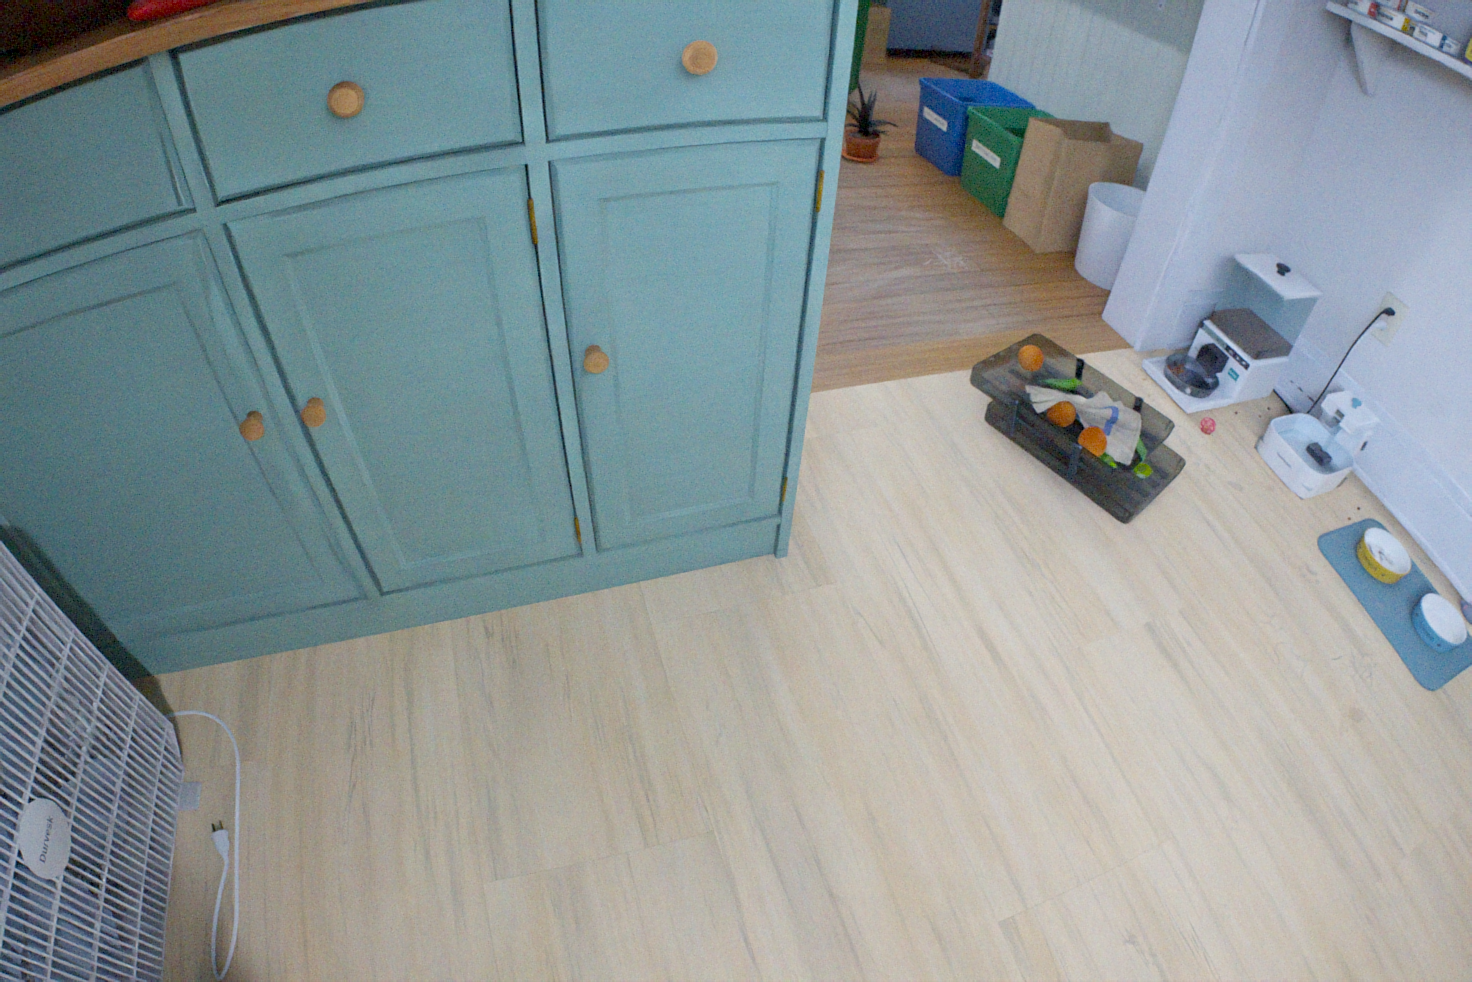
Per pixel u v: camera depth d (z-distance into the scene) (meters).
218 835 0.844
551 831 0.915
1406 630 1.144
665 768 0.986
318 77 0.542
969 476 1.395
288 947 0.770
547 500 0.997
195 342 0.677
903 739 1.024
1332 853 0.865
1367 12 1.005
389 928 0.806
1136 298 1.684
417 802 0.927
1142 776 0.976
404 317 0.748
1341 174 1.330
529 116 0.633
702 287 0.837
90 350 0.632
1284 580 1.235
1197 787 0.959
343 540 0.933
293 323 0.701
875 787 0.974
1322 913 0.804
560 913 0.842
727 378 0.945
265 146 0.566
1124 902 0.849
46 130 0.466
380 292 0.718
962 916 0.849
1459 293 1.121
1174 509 1.356
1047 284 1.935
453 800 0.934
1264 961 0.770
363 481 0.877
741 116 0.694
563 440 0.959
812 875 0.889
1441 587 1.224
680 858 0.900
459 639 1.111
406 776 0.952
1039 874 0.884
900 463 1.412
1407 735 0.992
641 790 0.962
